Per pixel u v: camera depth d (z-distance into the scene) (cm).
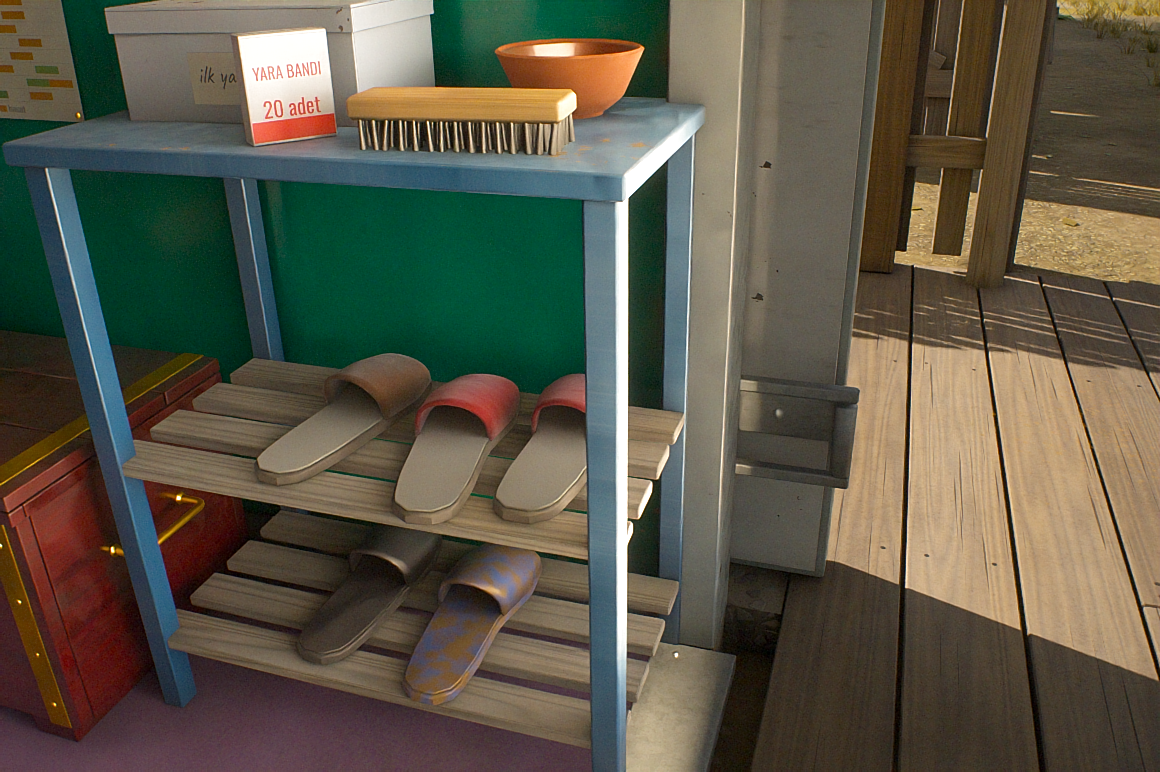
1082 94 464.7
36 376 112.5
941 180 228.5
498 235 105.4
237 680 113.1
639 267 101.9
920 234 264.0
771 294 112.4
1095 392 175.6
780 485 122.5
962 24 213.2
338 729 106.0
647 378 107.2
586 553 82.0
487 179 69.1
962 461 154.6
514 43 87.8
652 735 104.2
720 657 115.1
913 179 230.3
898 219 228.6
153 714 108.2
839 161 103.8
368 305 114.5
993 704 106.9
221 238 117.0
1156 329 201.2
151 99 87.6
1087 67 546.8
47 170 82.7
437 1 96.6
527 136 71.6
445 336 112.9
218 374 116.7
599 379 74.3
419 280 110.9
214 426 102.5
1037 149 356.7
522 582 108.5
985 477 150.1
